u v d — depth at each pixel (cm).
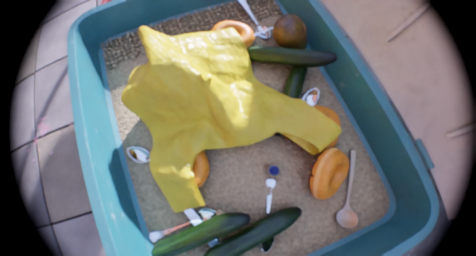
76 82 35.3
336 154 33.1
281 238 36.7
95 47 45.8
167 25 49.6
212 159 40.4
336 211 38.1
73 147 85.9
